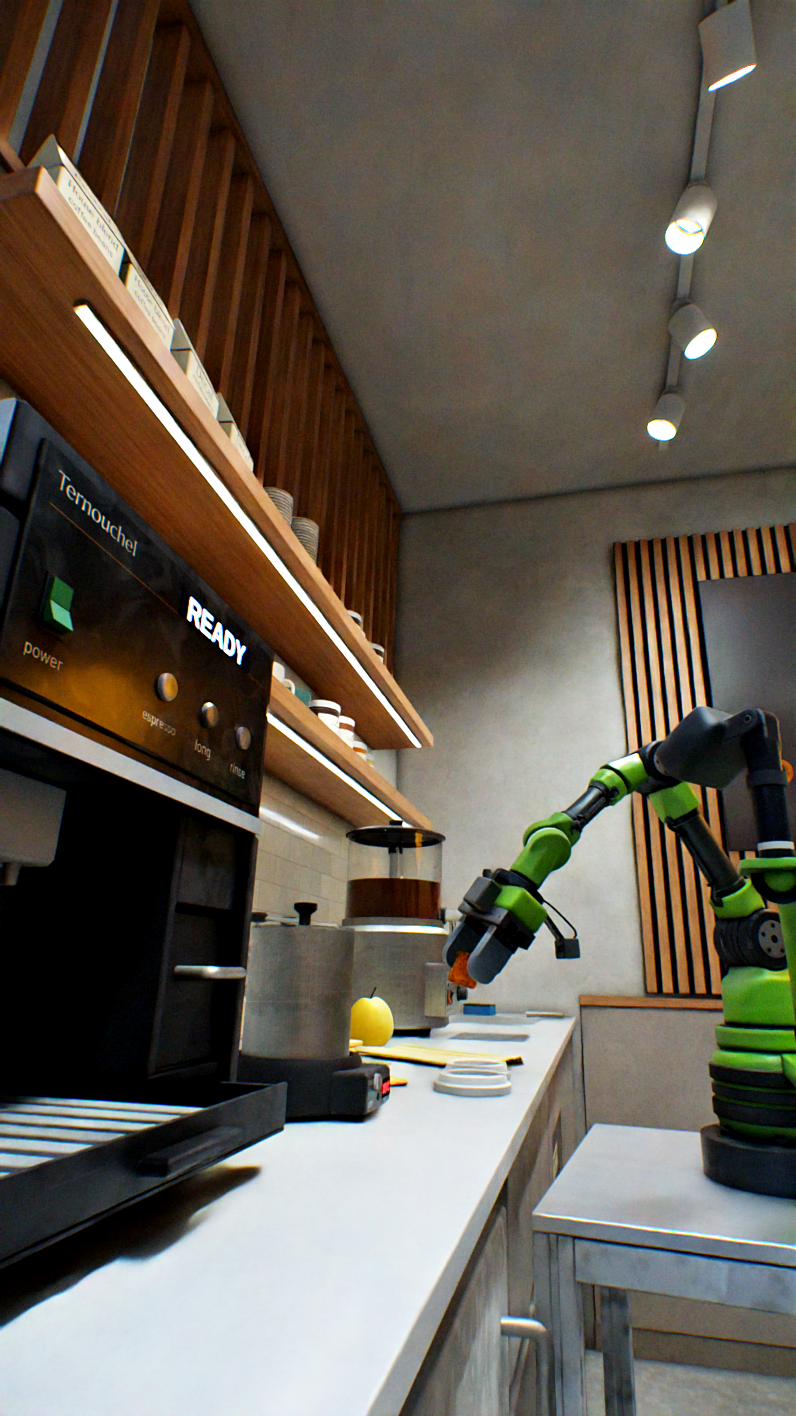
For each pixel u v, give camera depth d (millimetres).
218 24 1573
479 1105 723
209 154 1722
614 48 1599
